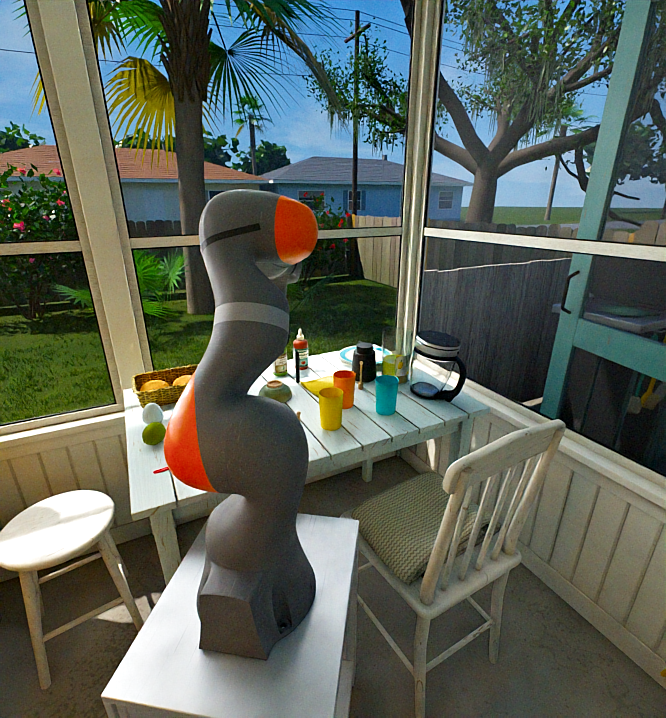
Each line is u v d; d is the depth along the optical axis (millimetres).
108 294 1403
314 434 1202
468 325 2351
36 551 1145
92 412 1540
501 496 971
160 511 926
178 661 705
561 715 1158
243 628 680
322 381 1543
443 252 6074
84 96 1200
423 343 1325
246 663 702
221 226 723
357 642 1351
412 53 1640
